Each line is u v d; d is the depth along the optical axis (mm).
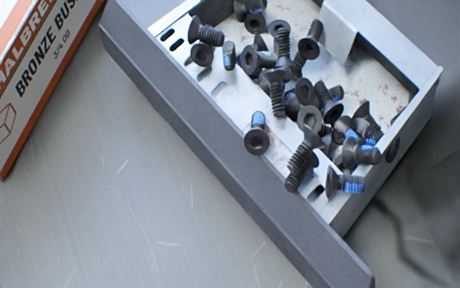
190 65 371
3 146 397
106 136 409
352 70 398
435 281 351
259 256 370
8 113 393
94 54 431
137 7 439
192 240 378
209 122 359
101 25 399
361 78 395
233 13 419
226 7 412
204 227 380
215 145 359
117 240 384
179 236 380
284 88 376
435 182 370
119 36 391
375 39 373
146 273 375
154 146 402
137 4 439
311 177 370
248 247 373
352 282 320
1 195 405
